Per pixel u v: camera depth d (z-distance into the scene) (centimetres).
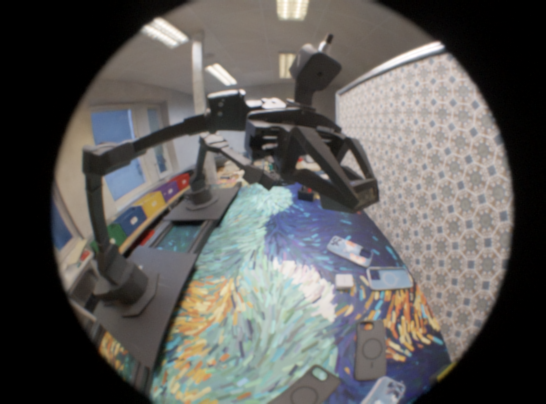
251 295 33.0
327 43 7.2
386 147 43.2
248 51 115.3
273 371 16.3
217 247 48.9
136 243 122.7
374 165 54.0
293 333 24.0
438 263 21.3
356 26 47.1
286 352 20.1
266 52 124.0
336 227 56.5
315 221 61.0
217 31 57.8
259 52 122.1
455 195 16.9
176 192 190.8
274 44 103.8
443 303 15.6
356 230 53.8
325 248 46.9
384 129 41.5
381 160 48.2
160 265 34.0
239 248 48.6
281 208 71.8
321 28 64.5
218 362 16.8
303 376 14.5
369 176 12.5
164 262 35.3
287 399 10.1
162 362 12.1
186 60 93.5
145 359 9.1
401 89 24.8
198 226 60.6
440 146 19.0
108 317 11.9
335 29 61.7
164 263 34.9
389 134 39.4
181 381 9.9
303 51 7.9
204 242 49.3
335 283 34.5
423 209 28.8
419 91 18.3
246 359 18.4
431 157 23.1
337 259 42.2
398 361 12.0
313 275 38.0
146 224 121.4
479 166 8.7
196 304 28.9
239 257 44.9
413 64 14.2
